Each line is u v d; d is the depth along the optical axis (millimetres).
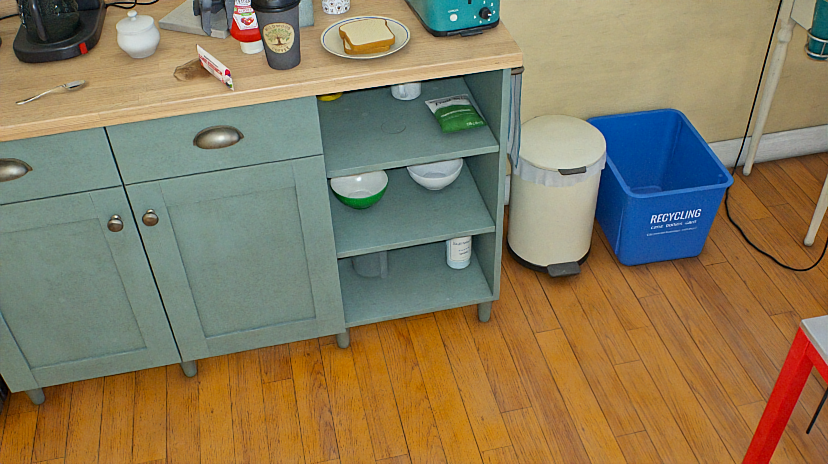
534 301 2328
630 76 2464
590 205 2297
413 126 1936
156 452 1974
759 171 2763
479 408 2049
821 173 2745
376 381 2124
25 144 1574
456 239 2192
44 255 1762
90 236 1757
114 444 1994
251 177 1745
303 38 1746
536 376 2121
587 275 2402
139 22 1666
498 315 2290
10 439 2011
